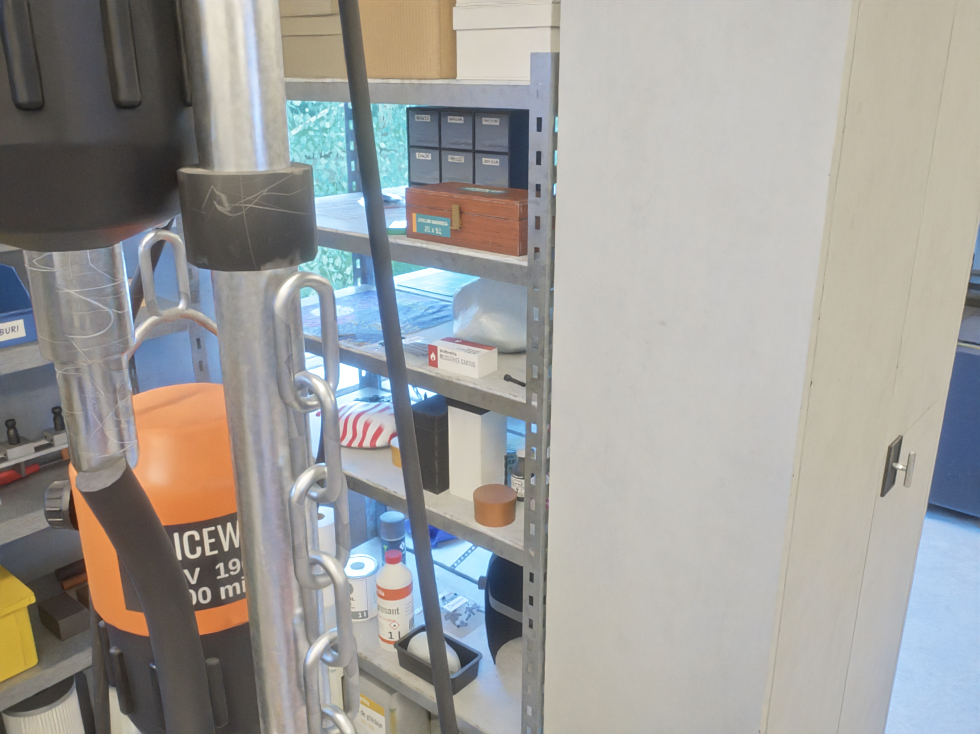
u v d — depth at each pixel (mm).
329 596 2199
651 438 1349
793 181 1106
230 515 343
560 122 1311
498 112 1582
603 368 1375
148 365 2181
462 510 1711
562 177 1334
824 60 1045
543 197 1348
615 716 1554
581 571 1518
